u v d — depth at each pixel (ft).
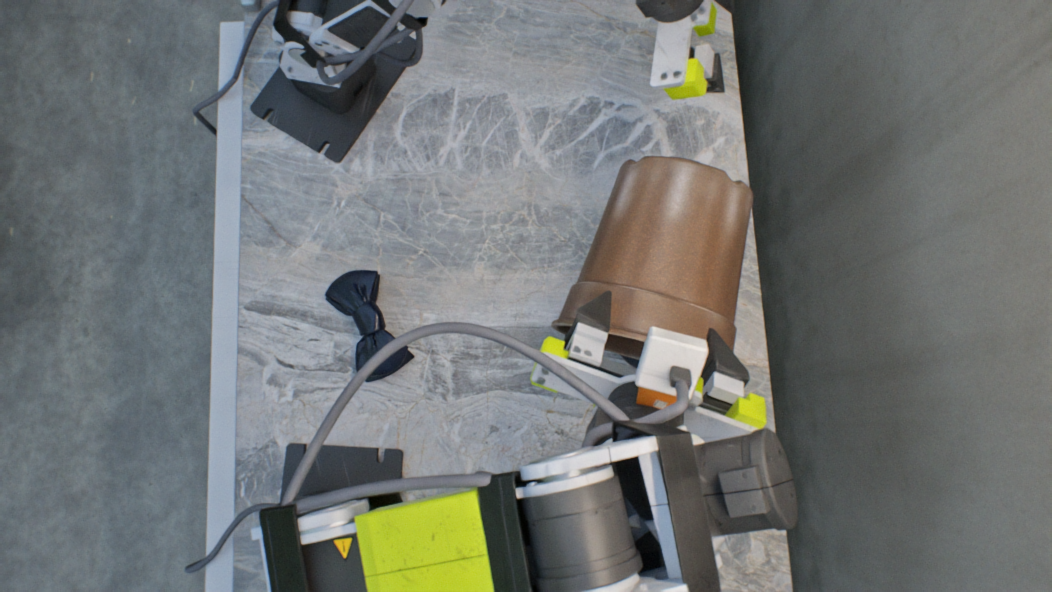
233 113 2.991
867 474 3.676
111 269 5.419
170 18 5.775
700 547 1.260
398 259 2.878
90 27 5.758
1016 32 2.501
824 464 4.197
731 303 2.049
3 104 5.642
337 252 2.881
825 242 4.098
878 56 3.447
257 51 3.029
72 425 5.219
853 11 3.686
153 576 5.043
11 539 5.081
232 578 2.676
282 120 2.944
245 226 2.898
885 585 3.524
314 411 2.773
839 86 3.867
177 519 5.110
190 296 5.387
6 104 5.642
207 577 2.676
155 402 5.251
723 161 2.956
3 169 5.550
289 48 2.524
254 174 2.936
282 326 2.829
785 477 1.436
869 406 3.635
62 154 5.574
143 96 5.660
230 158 2.957
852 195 3.754
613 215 2.108
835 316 3.996
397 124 2.976
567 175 2.942
